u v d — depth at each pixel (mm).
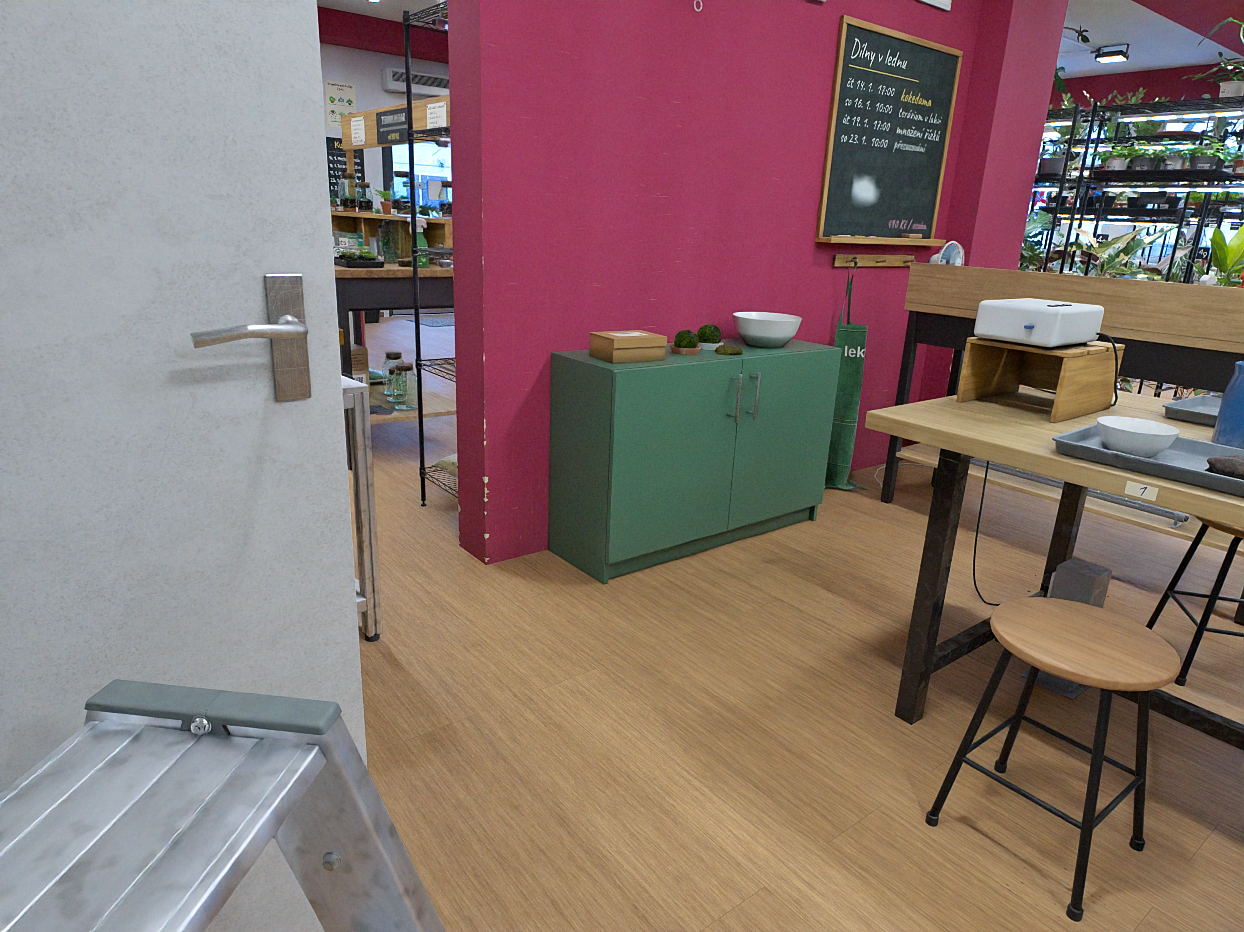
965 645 2026
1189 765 1843
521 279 2508
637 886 1439
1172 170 3661
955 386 3604
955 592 2676
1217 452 1536
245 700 642
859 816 1636
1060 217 5582
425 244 3591
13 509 816
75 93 762
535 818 1590
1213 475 1337
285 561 1019
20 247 765
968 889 1466
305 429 991
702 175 2851
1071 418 1836
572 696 1999
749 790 1696
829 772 1764
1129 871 1525
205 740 621
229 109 848
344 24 7335
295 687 1074
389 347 6849
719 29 2725
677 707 1974
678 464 2651
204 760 599
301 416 983
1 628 837
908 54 3353
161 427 885
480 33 2220
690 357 2672
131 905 474
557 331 2644
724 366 2662
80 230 792
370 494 2083
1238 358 2438
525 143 2393
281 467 984
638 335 2561
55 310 796
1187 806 1709
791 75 2989
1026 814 1663
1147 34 6827
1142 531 3319
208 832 531
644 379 2457
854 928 1373
